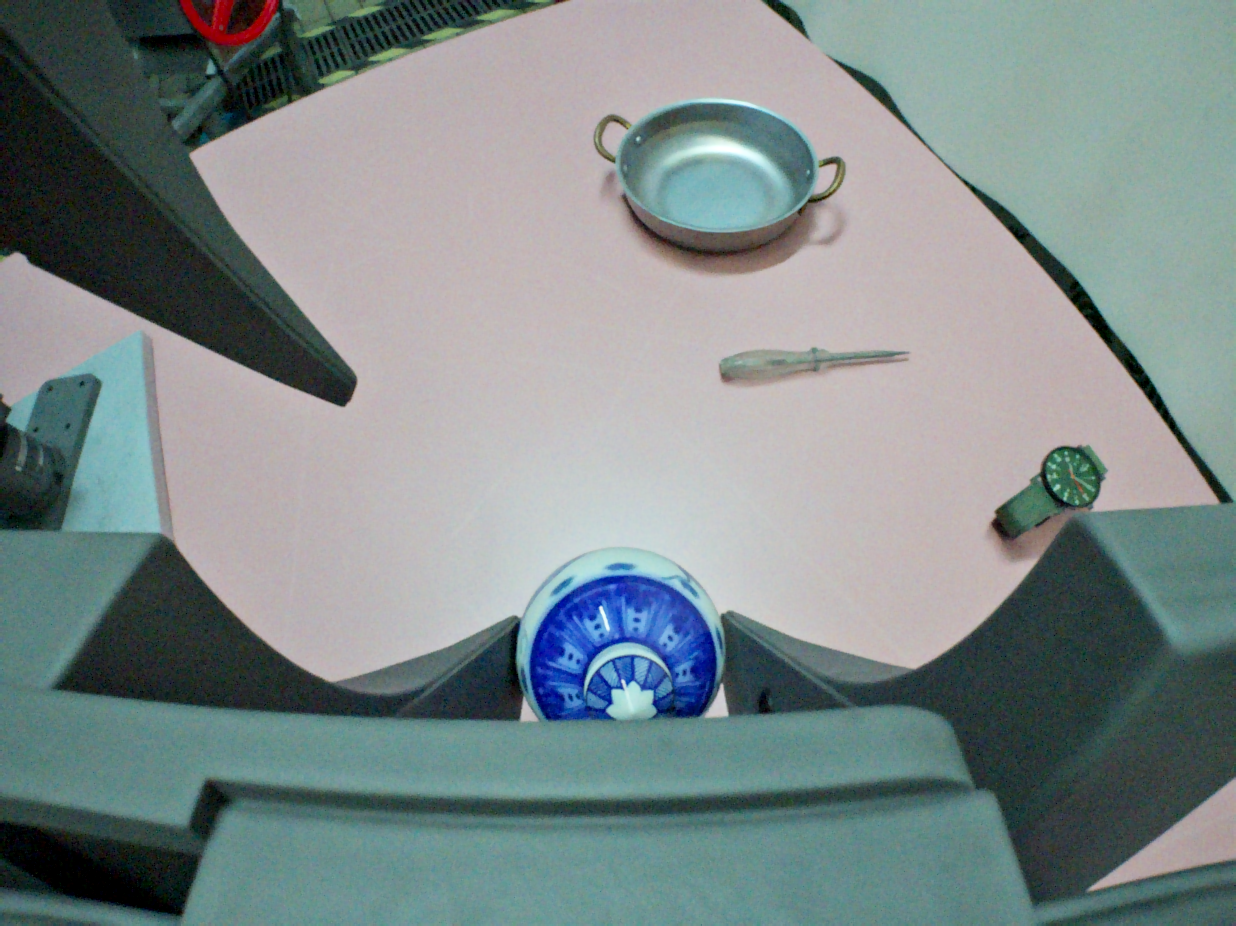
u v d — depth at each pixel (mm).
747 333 473
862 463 427
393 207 552
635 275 501
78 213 82
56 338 533
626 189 482
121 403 472
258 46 1406
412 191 558
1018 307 469
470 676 95
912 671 54
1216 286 351
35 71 58
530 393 465
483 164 565
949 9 441
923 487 418
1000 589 387
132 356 490
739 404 451
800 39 620
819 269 493
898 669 78
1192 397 399
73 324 537
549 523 426
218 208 86
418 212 547
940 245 497
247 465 459
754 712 110
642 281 498
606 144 564
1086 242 451
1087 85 377
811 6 593
